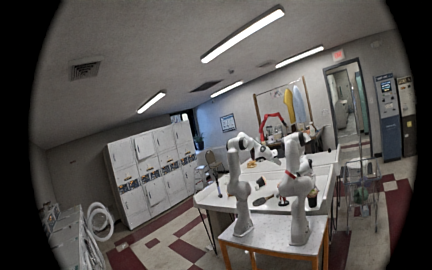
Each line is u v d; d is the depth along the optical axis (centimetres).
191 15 136.4
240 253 246.3
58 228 156.5
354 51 325.3
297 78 445.1
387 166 267.1
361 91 483.2
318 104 419.0
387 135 270.7
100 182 450.4
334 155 230.8
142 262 270.1
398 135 249.3
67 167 375.3
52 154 340.4
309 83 425.1
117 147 409.5
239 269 214.3
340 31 254.1
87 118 286.1
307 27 222.2
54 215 182.5
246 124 589.5
